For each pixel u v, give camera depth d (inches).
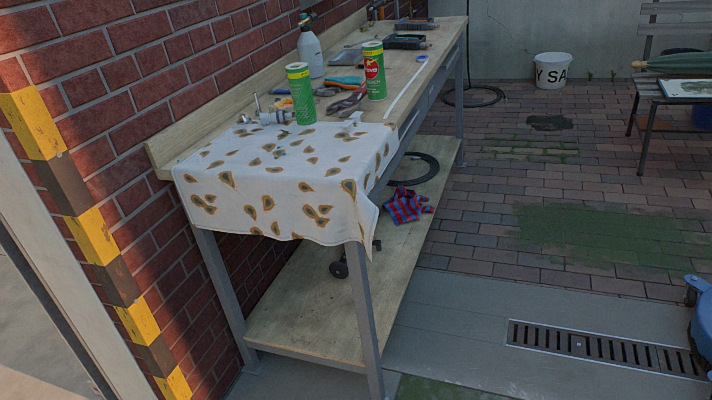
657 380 59.32
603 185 98.95
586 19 145.69
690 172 99.10
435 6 159.10
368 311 52.07
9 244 51.20
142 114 47.86
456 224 93.41
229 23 59.71
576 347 65.46
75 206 41.34
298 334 63.25
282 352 62.92
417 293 78.03
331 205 43.40
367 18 106.71
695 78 97.72
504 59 160.74
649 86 97.09
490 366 64.13
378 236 80.20
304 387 64.94
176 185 49.63
